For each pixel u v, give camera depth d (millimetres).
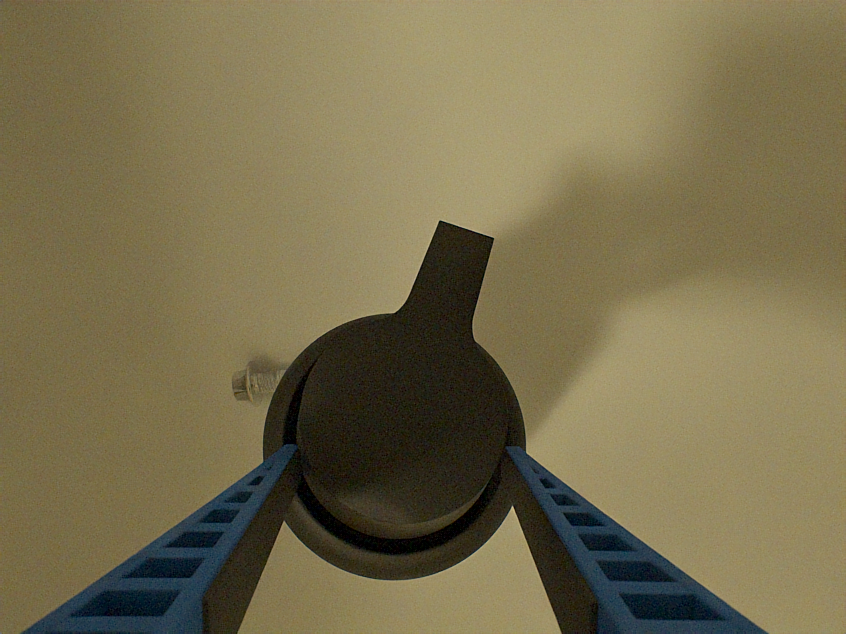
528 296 338
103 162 391
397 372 156
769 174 314
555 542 113
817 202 310
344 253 359
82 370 394
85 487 393
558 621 110
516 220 339
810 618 310
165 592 92
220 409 375
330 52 361
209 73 376
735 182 317
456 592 346
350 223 358
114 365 389
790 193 312
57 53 397
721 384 318
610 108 329
